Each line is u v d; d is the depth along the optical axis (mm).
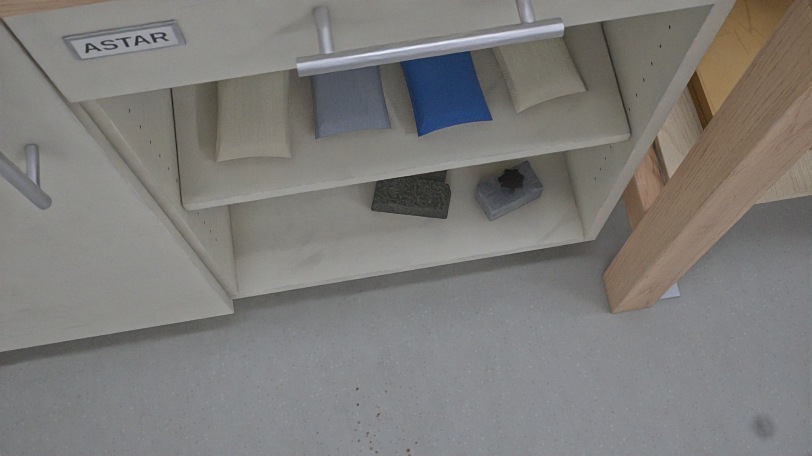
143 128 815
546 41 952
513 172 1195
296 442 1262
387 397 1281
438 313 1320
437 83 937
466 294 1329
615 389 1281
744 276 1333
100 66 596
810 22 635
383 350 1303
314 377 1291
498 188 1216
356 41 620
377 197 1220
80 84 612
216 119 958
